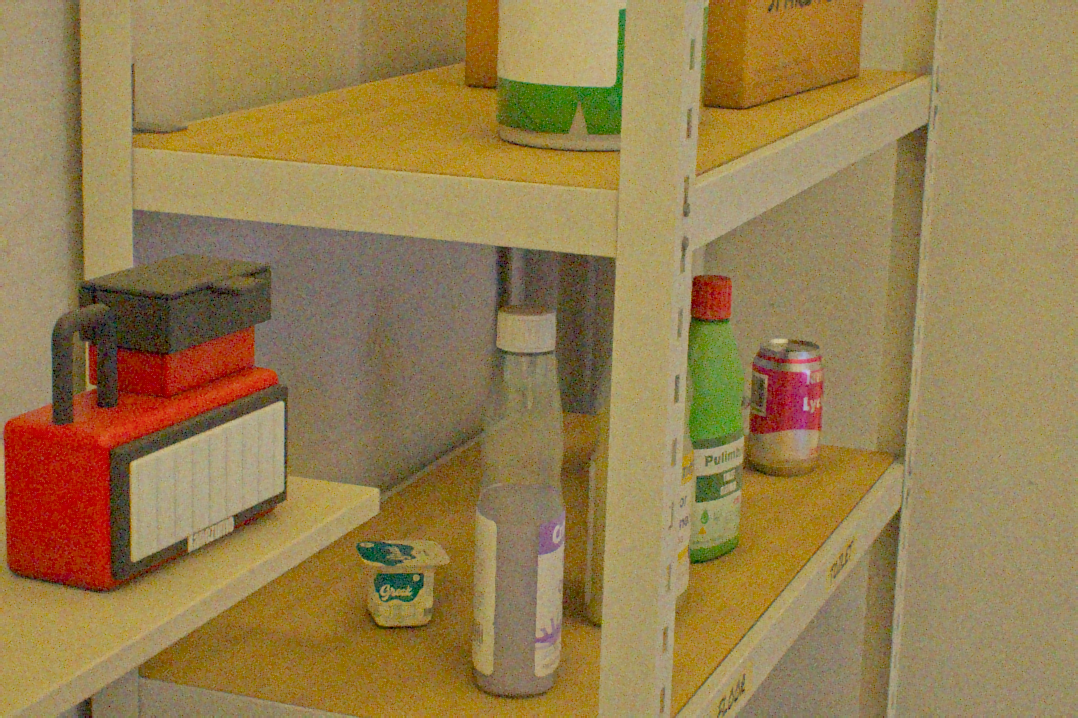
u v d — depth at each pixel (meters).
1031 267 2.287
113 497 1.114
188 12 1.567
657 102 1.288
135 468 1.117
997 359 2.319
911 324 2.080
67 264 1.457
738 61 1.691
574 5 1.426
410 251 1.978
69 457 1.116
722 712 1.536
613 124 1.446
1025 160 2.267
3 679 1.013
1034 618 2.362
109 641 1.064
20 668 1.027
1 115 1.368
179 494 1.157
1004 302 2.304
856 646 2.440
